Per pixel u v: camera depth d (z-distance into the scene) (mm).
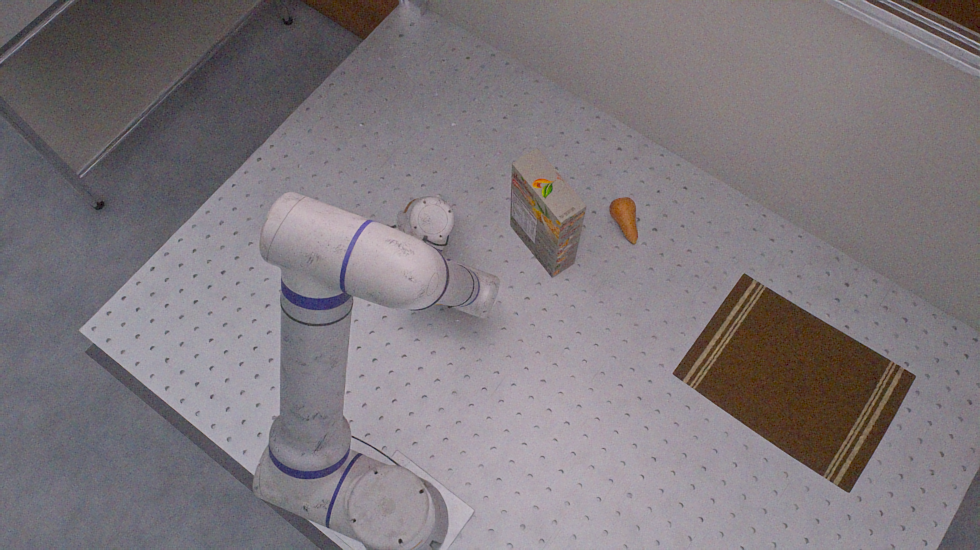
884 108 1593
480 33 2297
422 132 2203
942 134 1555
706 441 1861
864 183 1793
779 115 1793
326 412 1444
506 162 2160
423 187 2150
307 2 3445
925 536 1772
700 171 2136
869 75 1554
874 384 1900
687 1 1699
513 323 1983
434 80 2269
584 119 2207
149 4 3175
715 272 2023
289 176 2158
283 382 1413
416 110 2231
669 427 1875
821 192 1907
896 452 1842
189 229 2103
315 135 2207
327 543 1795
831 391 1896
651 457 1849
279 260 1224
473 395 1915
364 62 2298
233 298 2025
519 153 2170
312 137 2204
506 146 2180
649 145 2171
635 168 2144
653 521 1795
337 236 1191
